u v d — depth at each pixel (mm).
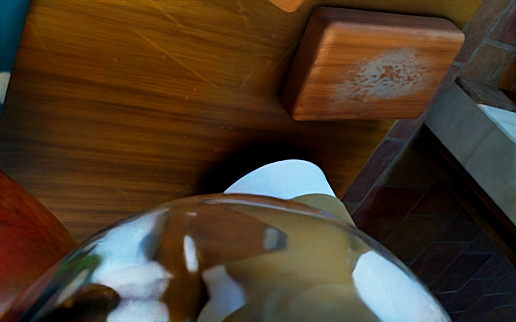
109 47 197
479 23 1442
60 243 138
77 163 227
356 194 1761
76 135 217
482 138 1477
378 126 288
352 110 244
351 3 226
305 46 223
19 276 120
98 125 218
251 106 243
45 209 154
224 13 206
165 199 262
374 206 1852
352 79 231
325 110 237
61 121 210
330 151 286
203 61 217
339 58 220
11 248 124
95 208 248
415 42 231
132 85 212
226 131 248
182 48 209
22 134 207
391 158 1701
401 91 247
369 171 1703
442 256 2334
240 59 223
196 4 199
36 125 207
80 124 215
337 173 301
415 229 2076
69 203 240
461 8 253
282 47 228
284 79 240
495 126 1450
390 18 229
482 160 1472
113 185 243
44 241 133
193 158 251
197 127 239
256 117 249
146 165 243
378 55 227
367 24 218
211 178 265
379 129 290
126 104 217
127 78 209
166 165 247
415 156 1745
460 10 253
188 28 204
